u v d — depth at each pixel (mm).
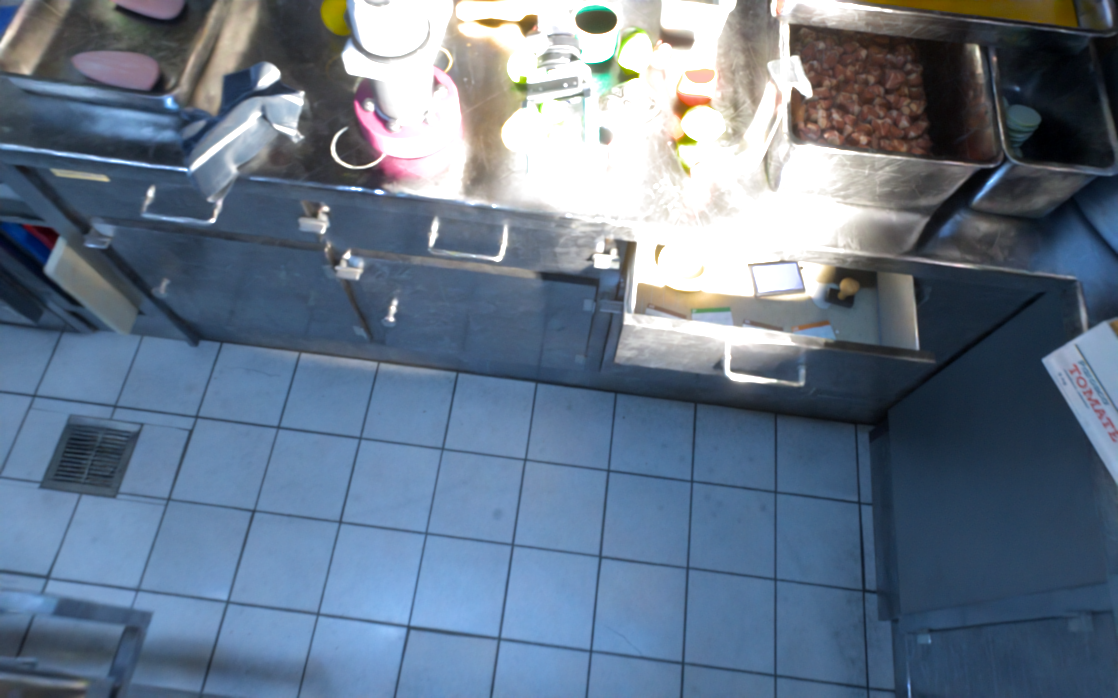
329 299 1660
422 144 1210
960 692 1401
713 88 1264
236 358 2038
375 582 1812
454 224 1314
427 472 1928
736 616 1810
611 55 1316
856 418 2001
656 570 1847
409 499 1897
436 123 1207
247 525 1857
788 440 1998
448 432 1973
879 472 1915
